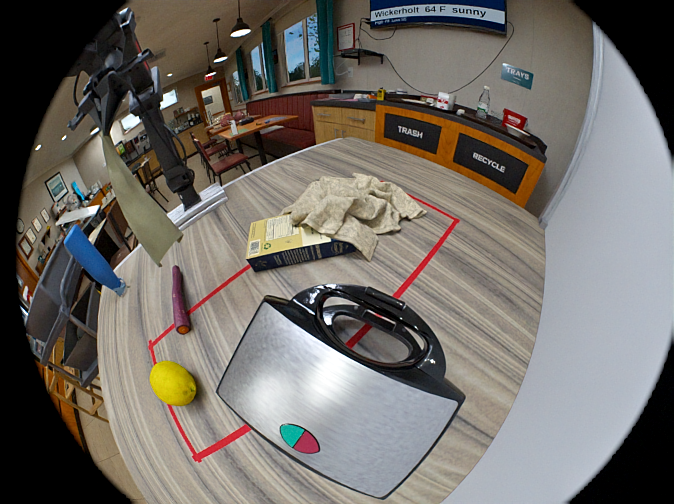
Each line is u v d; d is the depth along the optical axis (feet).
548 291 0.872
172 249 1.306
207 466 0.314
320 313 0.616
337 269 1.160
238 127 5.504
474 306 0.950
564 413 0.185
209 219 1.561
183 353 0.739
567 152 1.800
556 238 1.048
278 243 1.100
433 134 2.770
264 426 0.380
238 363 0.507
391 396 0.394
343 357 0.457
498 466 0.242
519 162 1.908
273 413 0.401
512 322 0.844
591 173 0.564
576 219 0.759
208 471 0.291
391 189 1.529
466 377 0.693
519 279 1.040
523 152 1.765
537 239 1.308
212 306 0.970
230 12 2.420
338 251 1.199
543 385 0.417
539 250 1.214
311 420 0.382
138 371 0.553
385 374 0.422
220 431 0.492
